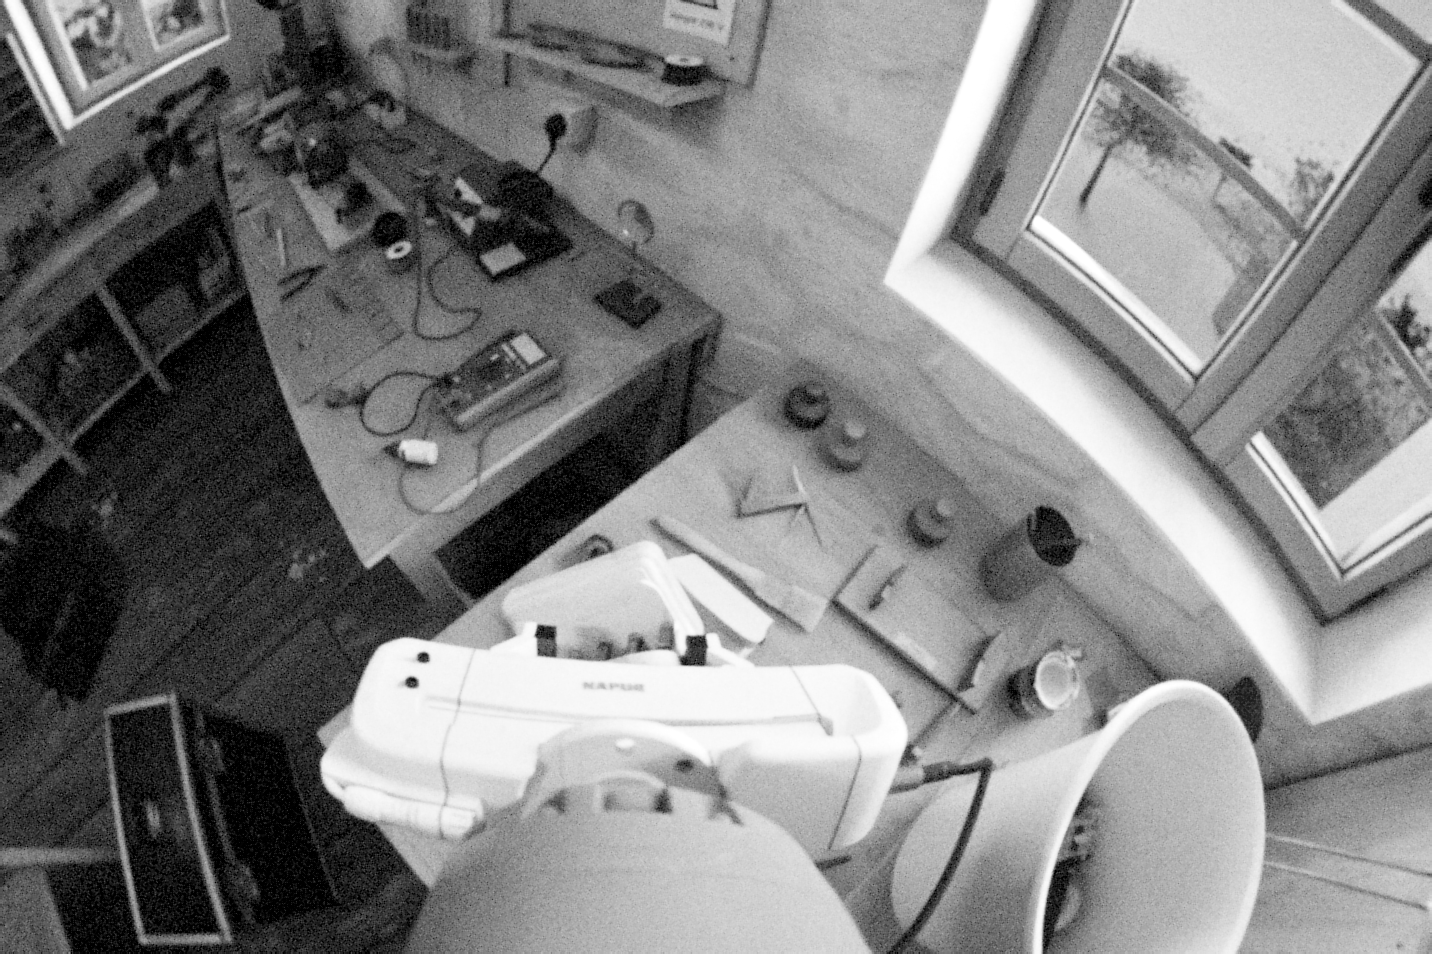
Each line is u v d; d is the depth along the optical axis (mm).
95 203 963
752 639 450
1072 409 562
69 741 665
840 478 648
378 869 876
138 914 320
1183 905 215
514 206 777
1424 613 239
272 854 657
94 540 1057
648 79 551
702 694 197
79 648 780
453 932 60
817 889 88
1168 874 256
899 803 451
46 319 782
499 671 191
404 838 364
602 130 782
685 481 619
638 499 599
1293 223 308
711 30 514
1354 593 363
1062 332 642
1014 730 498
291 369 679
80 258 808
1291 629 432
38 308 736
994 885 247
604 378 744
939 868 329
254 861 584
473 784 137
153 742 532
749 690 203
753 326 819
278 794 816
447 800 132
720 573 567
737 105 592
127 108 893
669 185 763
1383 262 218
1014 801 301
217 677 1012
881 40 416
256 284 773
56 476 1107
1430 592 241
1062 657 483
